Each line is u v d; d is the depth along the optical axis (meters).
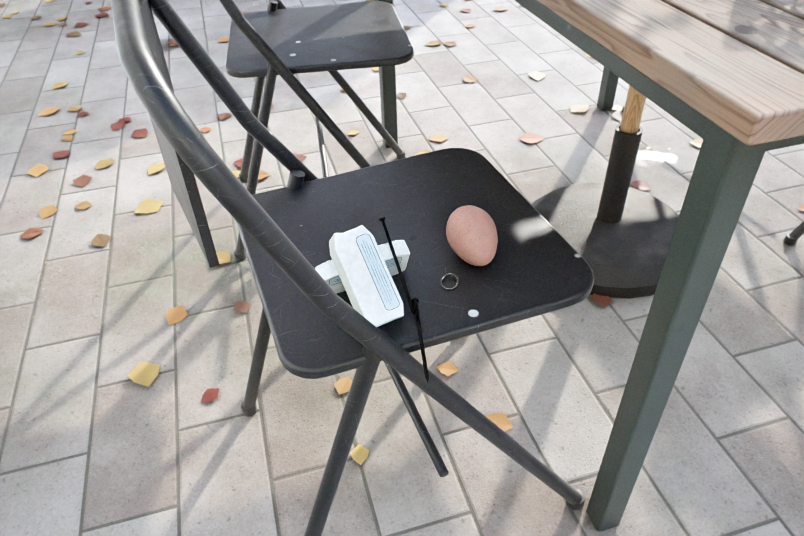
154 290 1.423
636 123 1.289
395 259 0.702
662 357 0.706
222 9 2.894
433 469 1.057
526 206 0.846
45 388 1.215
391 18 1.419
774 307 1.326
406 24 2.676
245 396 1.129
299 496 1.027
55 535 0.988
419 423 0.882
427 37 2.556
